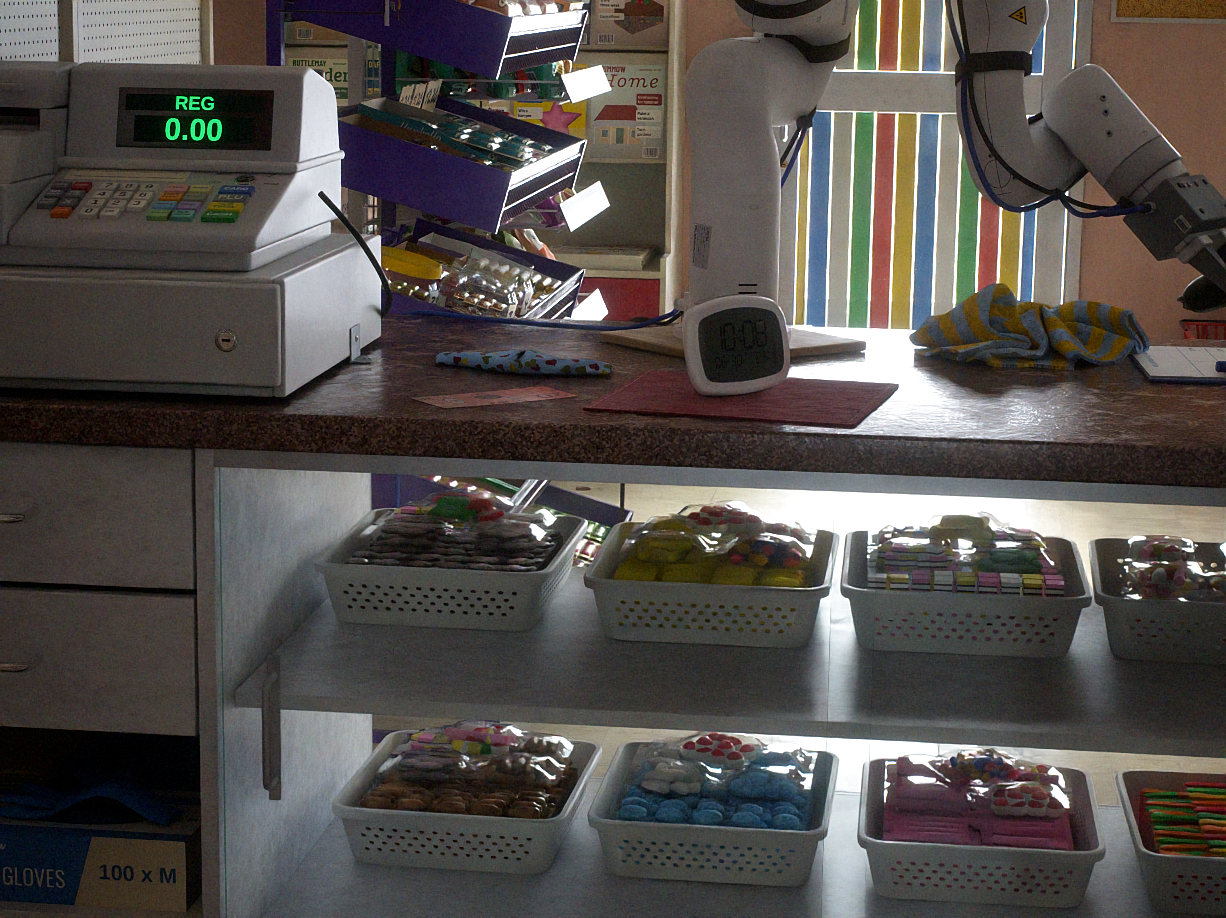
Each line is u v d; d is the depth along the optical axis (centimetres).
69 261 236.9
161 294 230.9
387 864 269.9
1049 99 248.3
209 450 231.8
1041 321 266.6
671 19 727.2
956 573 259.8
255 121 248.3
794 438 222.6
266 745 233.7
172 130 249.2
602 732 465.3
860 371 257.2
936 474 221.6
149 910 243.3
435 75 513.5
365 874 267.6
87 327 232.4
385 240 489.4
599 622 268.5
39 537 235.4
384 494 429.0
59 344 233.0
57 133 248.5
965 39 246.2
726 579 259.3
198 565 234.0
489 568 264.3
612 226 772.6
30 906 243.9
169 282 230.8
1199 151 747.3
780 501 670.7
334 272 249.9
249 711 247.7
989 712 237.8
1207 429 227.0
